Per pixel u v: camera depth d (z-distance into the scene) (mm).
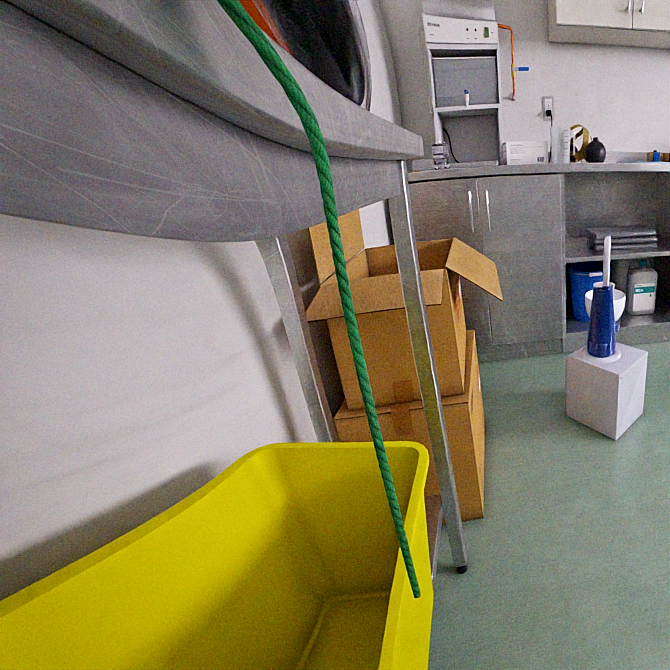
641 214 2543
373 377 971
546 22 2033
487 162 1885
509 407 1728
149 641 456
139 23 163
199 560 483
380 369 967
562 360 2132
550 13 1936
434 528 854
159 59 165
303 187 290
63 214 170
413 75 2006
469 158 2182
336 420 963
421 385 787
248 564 531
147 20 166
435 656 838
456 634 885
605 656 839
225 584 504
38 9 175
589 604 946
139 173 190
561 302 2023
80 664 432
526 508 1217
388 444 627
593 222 2500
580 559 1056
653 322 2231
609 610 932
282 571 586
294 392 832
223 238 210
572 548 1087
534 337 2070
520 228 1835
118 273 552
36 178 169
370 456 621
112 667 443
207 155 216
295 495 613
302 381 728
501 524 1165
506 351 2143
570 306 2520
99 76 195
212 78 178
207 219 205
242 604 521
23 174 168
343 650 614
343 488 629
